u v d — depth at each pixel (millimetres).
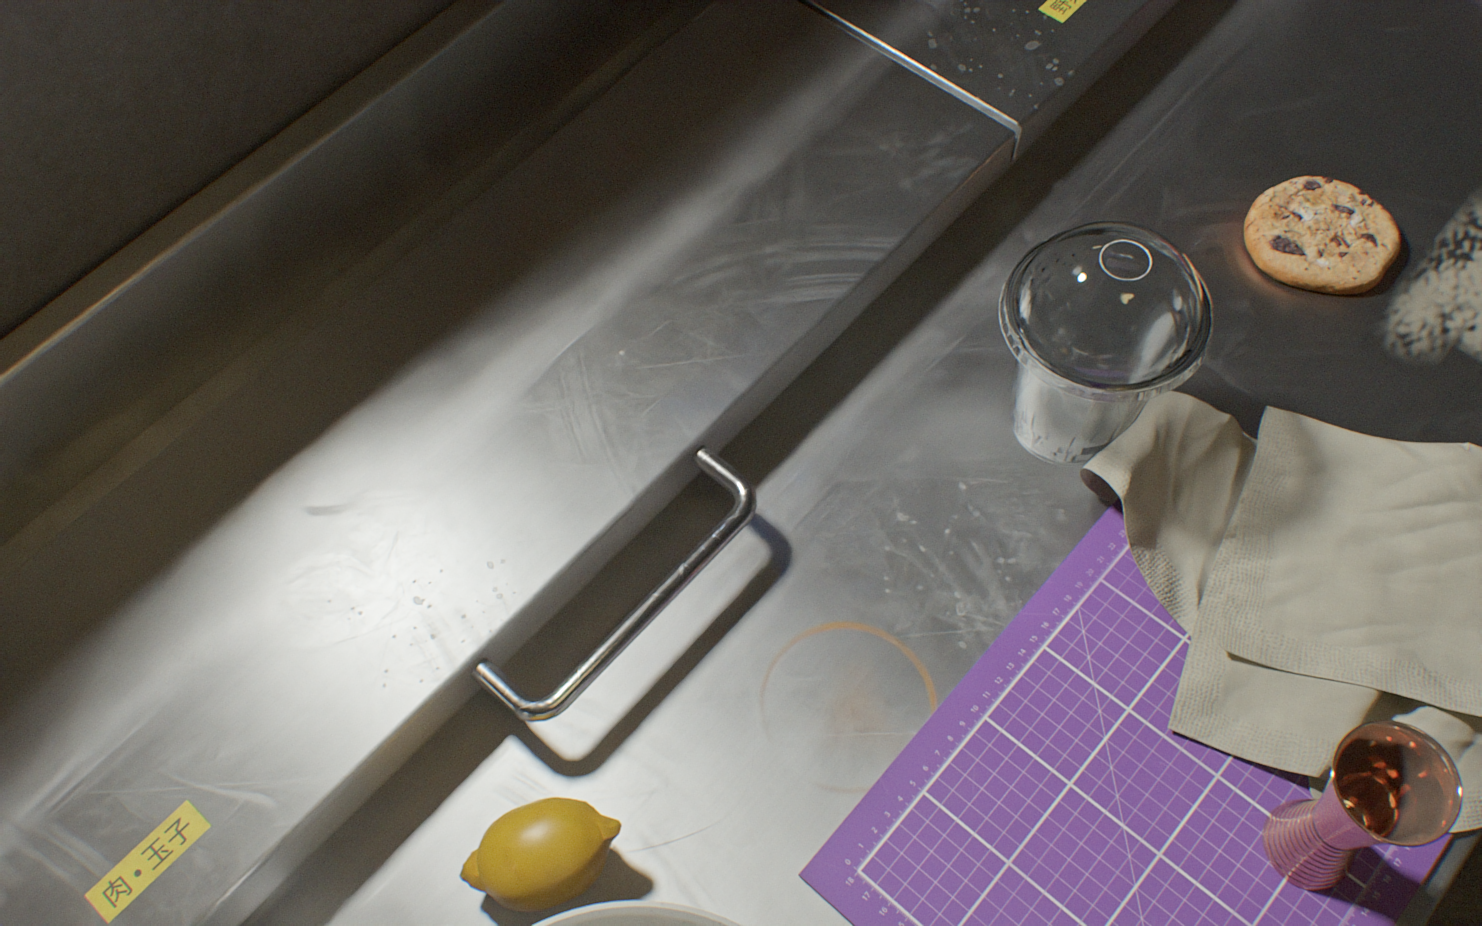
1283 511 703
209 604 666
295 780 621
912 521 725
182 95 686
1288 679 663
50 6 600
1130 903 622
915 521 725
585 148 801
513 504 686
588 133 807
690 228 769
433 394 721
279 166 735
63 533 689
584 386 719
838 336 786
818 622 699
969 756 658
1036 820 642
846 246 758
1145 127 853
